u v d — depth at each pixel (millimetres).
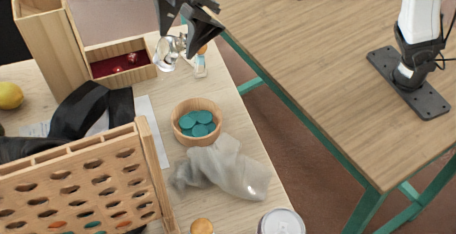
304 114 844
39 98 788
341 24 989
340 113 829
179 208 656
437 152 776
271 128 1671
